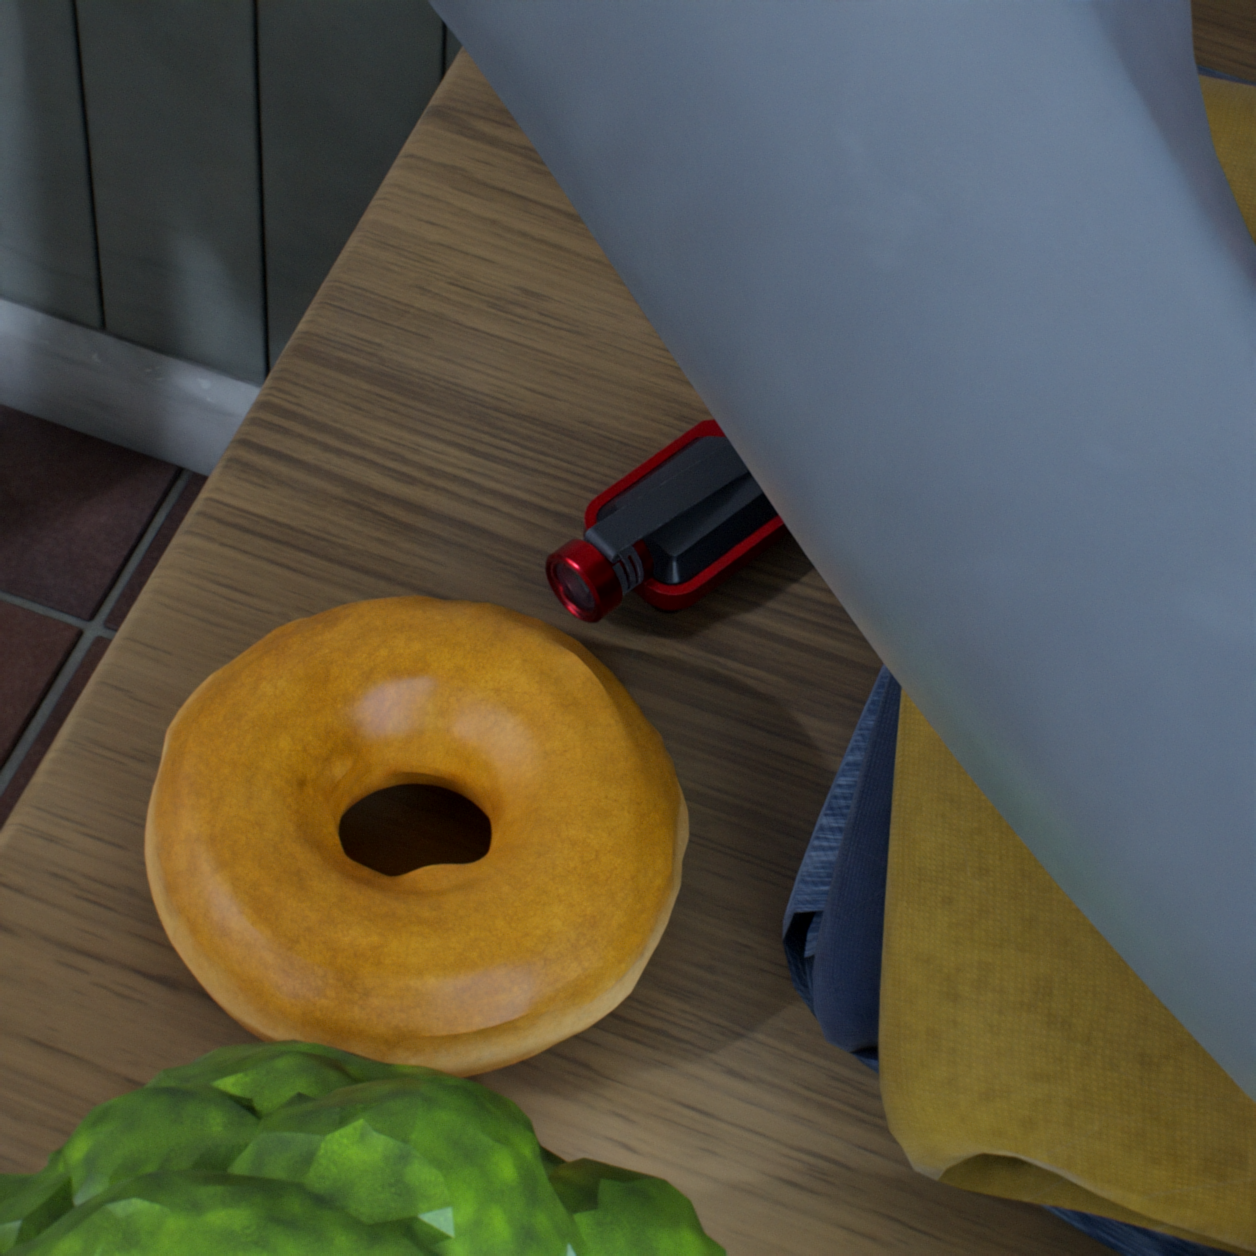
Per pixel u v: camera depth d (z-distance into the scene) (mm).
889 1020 629
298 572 751
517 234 811
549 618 749
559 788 683
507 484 769
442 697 696
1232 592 268
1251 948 284
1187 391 266
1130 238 266
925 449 282
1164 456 268
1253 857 277
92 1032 684
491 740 694
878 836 667
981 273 273
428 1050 660
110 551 1863
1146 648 274
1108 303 268
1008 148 269
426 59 1603
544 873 670
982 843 647
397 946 659
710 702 740
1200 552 269
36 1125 672
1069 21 266
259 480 765
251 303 1787
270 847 669
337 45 1618
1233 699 271
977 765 305
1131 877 291
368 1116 531
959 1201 677
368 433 774
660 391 787
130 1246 506
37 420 1910
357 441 773
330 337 789
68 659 1825
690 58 286
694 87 286
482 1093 565
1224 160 751
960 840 647
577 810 679
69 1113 674
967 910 636
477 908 665
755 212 286
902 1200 676
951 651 293
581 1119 681
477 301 799
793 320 288
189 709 692
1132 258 266
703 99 286
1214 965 290
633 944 674
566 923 666
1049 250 269
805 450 295
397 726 696
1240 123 758
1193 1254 660
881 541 292
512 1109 569
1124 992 627
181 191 1739
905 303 278
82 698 730
